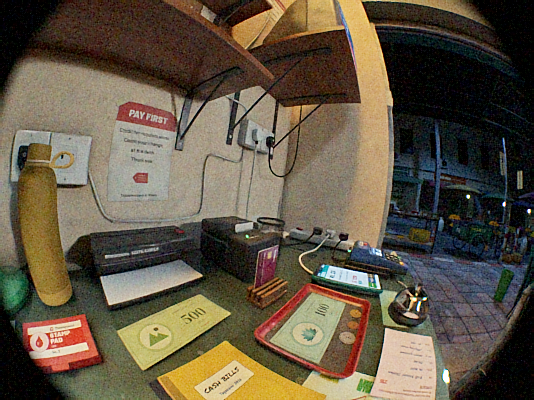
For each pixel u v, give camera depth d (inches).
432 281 53.60
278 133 29.91
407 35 24.32
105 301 5.49
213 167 19.03
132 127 10.61
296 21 13.35
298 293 10.52
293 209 32.99
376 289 10.32
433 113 58.51
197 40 7.25
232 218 17.26
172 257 12.70
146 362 3.57
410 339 5.02
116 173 10.19
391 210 118.25
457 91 37.14
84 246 7.98
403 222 245.49
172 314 7.01
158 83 11.43
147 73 10.01
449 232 169.51
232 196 22.38
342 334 6.72
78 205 7.60
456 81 33.64
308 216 31.29
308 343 6.26
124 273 8.68
